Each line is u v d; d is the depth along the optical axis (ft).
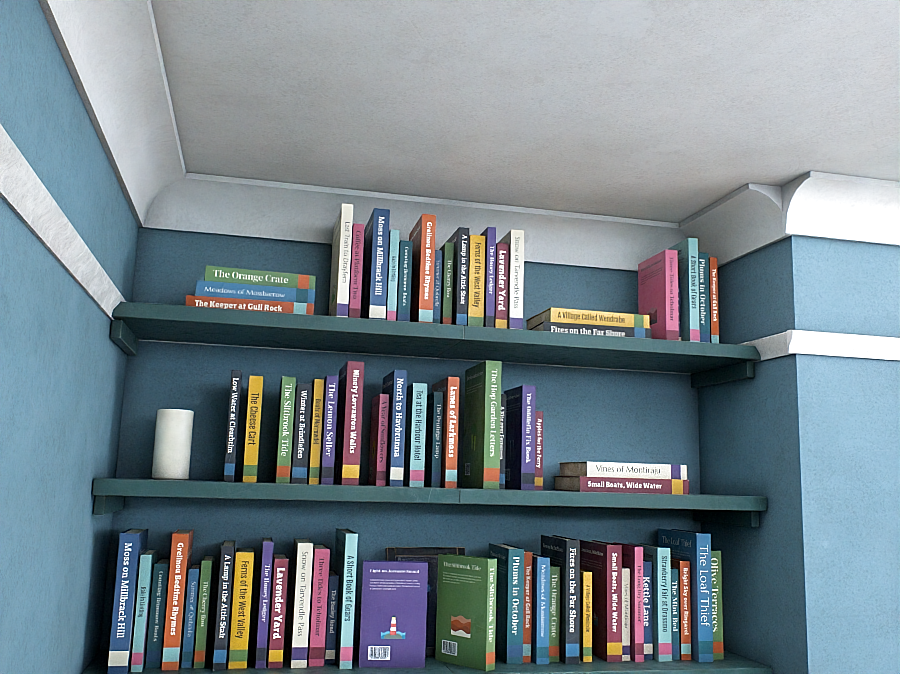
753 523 5.730
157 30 3.885
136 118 4.614
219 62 4.170
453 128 4.872
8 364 2.993
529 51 3.974
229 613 5.089
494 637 5.220
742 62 4.018
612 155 5.202
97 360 4.677
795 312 5.526
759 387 5.854
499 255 5.765
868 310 5.654
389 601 5.226
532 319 6.094
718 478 6.288
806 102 4.413
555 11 3.630
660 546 5.849
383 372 6.119
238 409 5.231
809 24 3.672
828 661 5.199
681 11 3.601
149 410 5.720
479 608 5.238
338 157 5.368
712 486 6.361
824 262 5.634
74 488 4.285
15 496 3.199
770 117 4.603
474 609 5.264
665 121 4.694
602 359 6.046
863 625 5.290
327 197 5.987
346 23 3.776
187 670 4.935
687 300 6.038
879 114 4.527
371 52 4.028
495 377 5.546
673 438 6.550
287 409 5.278
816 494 5.357
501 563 5.605
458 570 5.397
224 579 5.041
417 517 6.014
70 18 3.348
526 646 5.450
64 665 4.332
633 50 3.937
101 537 5.200
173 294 5.872
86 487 4.604
